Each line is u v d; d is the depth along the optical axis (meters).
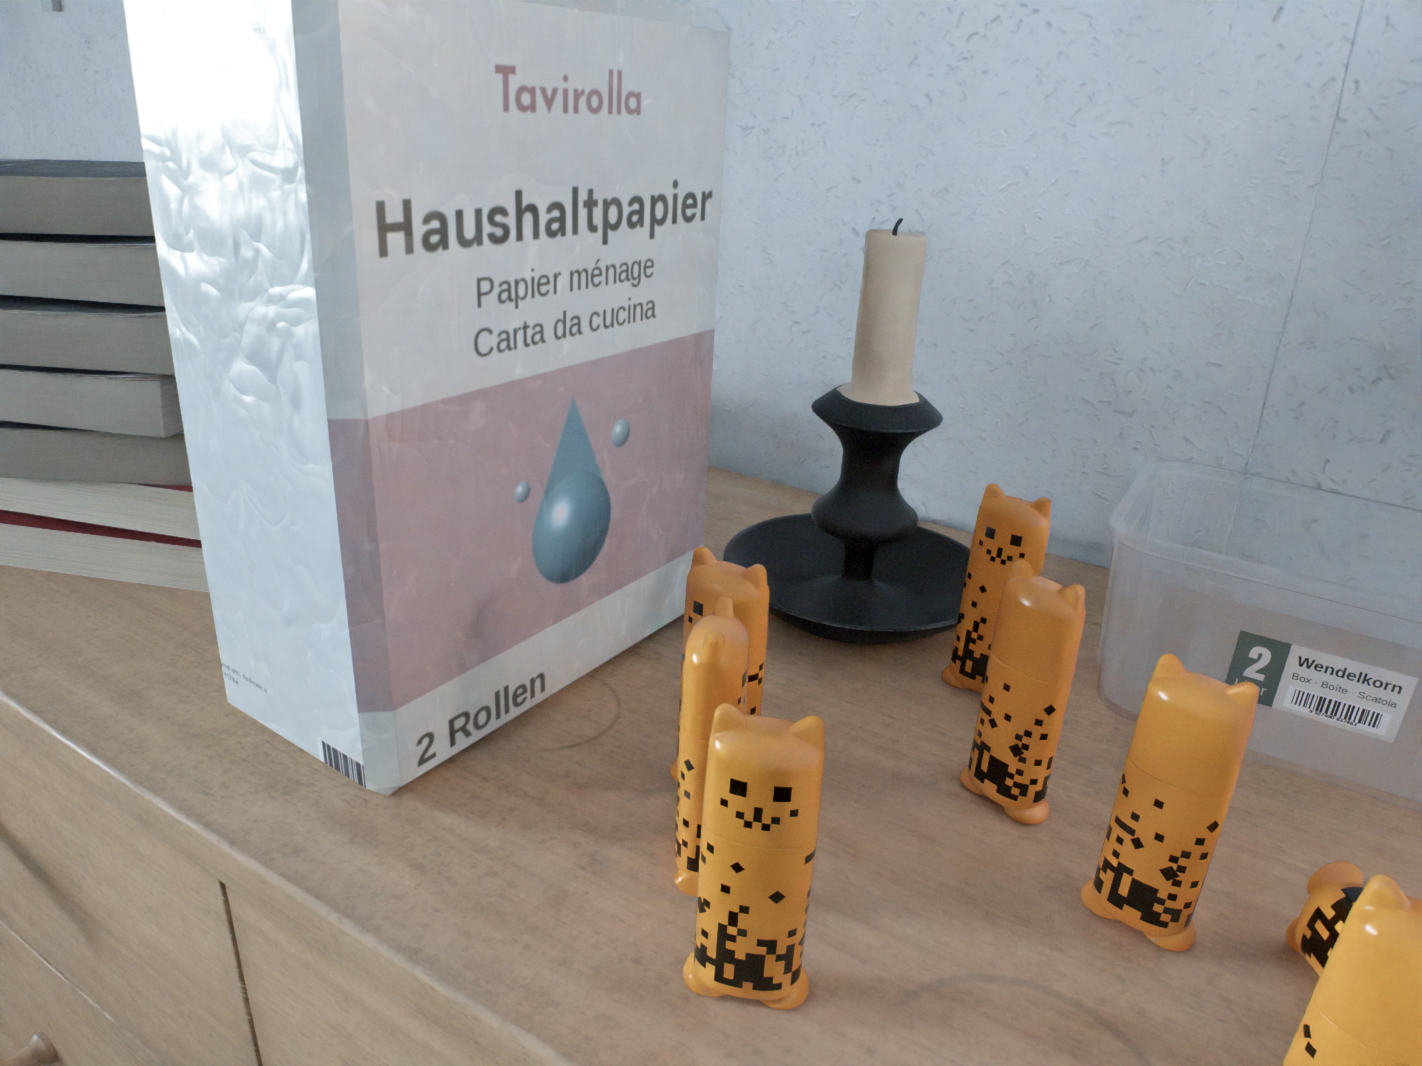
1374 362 0.526
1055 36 0.559
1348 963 0.224
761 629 0.365
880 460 0.507
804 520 0.606
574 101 0.359
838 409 0.495
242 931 0.395
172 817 0.372
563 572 0.427
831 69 0.632
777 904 0.286
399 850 0.360
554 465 0.404
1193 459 0.591
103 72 1.035
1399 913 0.218
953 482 0.677
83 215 0.483
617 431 0.432
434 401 0.343
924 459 0.683
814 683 0.479
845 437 0.503
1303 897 0.358
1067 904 0.351
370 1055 0.369
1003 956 0.327
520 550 0.400
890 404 0.490
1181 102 0.536
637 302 0.420
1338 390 0.540
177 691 0.444
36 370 0.491
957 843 0.378
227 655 0.410
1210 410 0.578
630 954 0.321
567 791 0.396
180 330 0.356
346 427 0.322
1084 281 0.593
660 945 0.326
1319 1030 0.232
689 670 0.318
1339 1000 0.227
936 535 0.590
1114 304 0.588
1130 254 0.575
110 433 0.506
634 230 0.406
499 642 0.404
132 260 0.477
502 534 0.389
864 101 0.628
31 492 0.533
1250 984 0.319
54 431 0.504
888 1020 0.302
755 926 0.289
